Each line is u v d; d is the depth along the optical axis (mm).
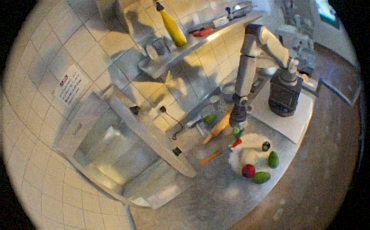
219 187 529
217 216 424
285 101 490
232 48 819
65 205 249
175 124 873
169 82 704
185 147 799
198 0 485
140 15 414
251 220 758
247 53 264
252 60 277
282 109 535
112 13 310
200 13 547
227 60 856
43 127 333
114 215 523
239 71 321
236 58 898
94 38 359
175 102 801
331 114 687
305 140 908
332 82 773
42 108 302
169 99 765
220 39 721
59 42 240
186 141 828
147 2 384
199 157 703
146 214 573
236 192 467
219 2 541
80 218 273
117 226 450
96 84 479
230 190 490
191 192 578
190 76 760
